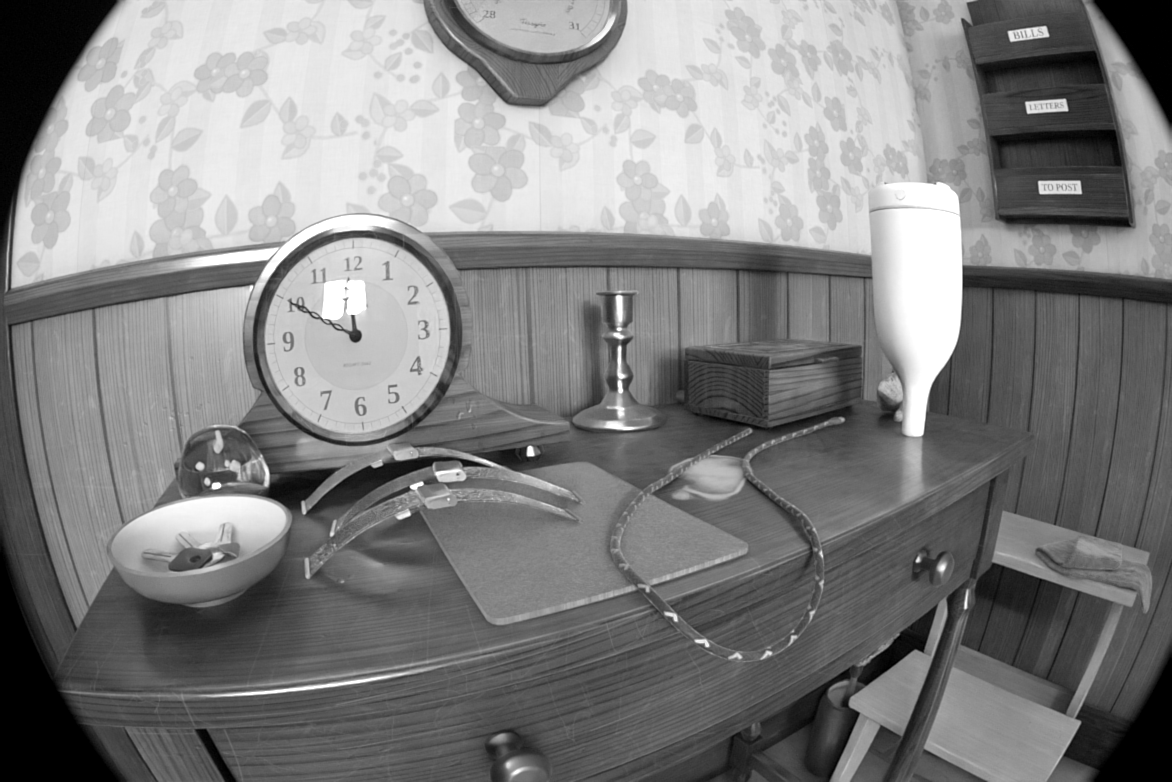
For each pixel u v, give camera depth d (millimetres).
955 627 494
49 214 323
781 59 741
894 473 380
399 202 528
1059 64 601
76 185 337
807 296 814
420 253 377
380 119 502
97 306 371
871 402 646
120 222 378
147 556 201
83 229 354
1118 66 491
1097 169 579
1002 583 873
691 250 677
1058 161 674
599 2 564
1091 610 671
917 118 938
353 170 499
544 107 584
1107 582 502
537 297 615
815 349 559
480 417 421
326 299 361
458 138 545
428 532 309
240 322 466
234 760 166
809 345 601
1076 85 562
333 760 191
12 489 317
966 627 944
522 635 208
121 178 369
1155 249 535
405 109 512
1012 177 743
